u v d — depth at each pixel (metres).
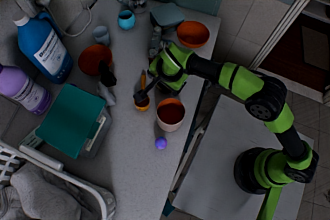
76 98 0.457
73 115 0.440
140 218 0.486
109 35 0.710
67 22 0.707
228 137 0.735
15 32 0.489
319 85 1.711
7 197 0.401
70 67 0.637
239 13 1.168
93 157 0.544
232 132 0.743
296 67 1.777
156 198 0.509
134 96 0.459
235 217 0.625
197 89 0.634
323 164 1.418
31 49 0.439
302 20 2.056
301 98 1.647
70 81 0.633
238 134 0.740
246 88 0.313
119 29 0.722
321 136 1.512
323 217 1.260
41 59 0.485
